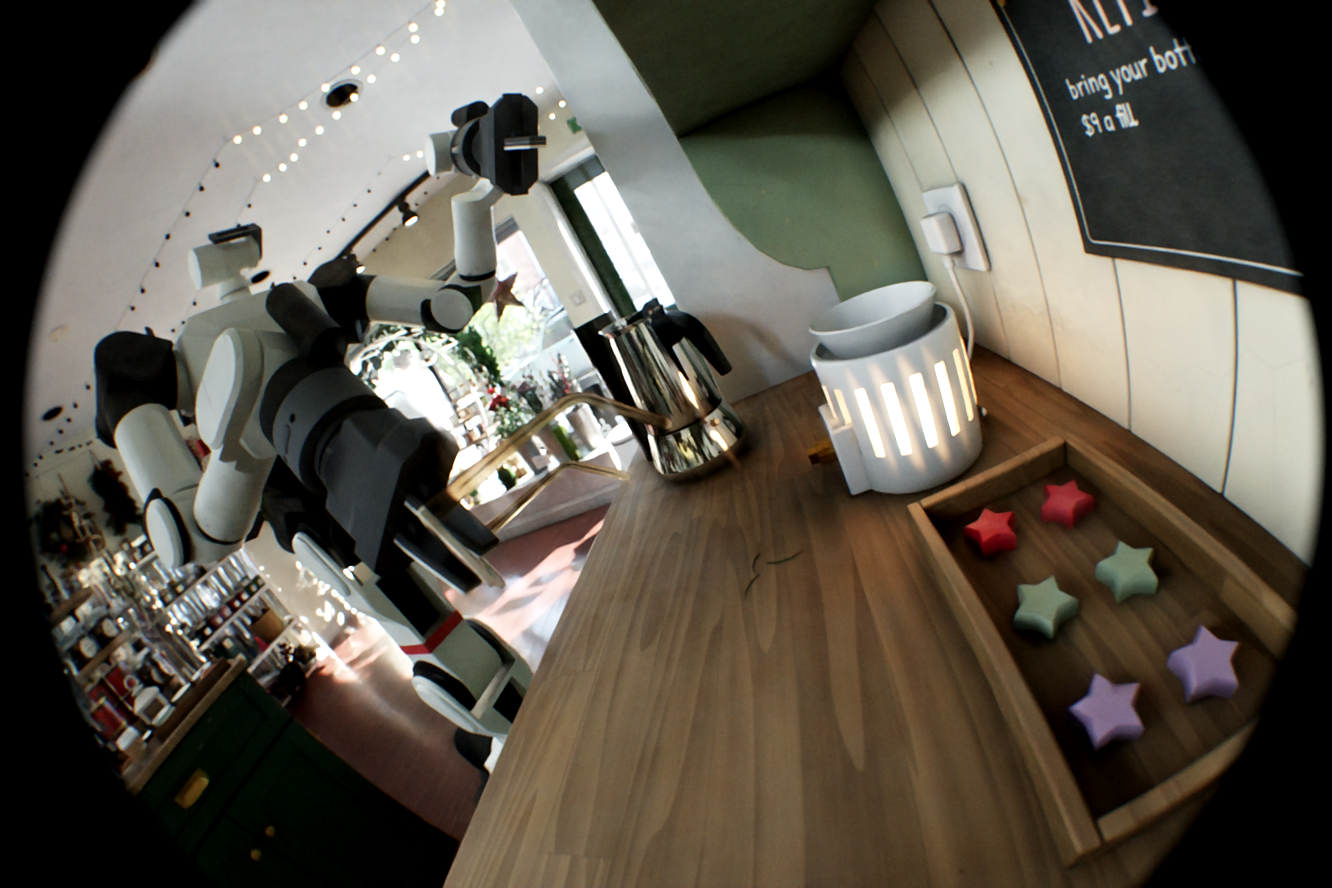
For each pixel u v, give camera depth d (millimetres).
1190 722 78
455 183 2653
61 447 1212
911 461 285
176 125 704
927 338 251
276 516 628
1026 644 155
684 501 463
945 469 281
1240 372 107
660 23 210
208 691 610
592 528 2654
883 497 314
